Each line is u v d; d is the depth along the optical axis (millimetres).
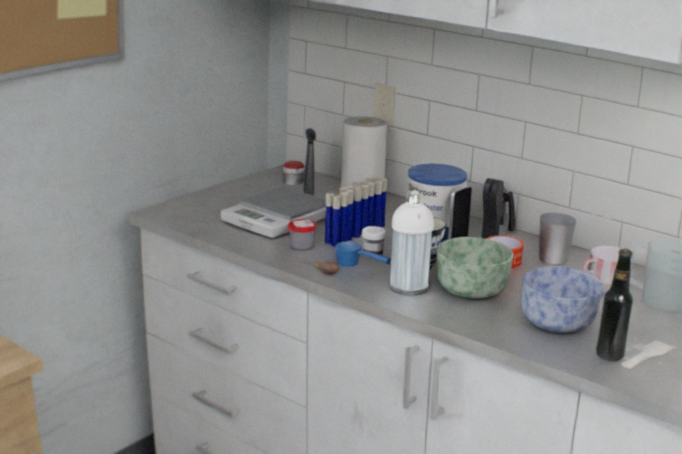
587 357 1930
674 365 1921
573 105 2395
